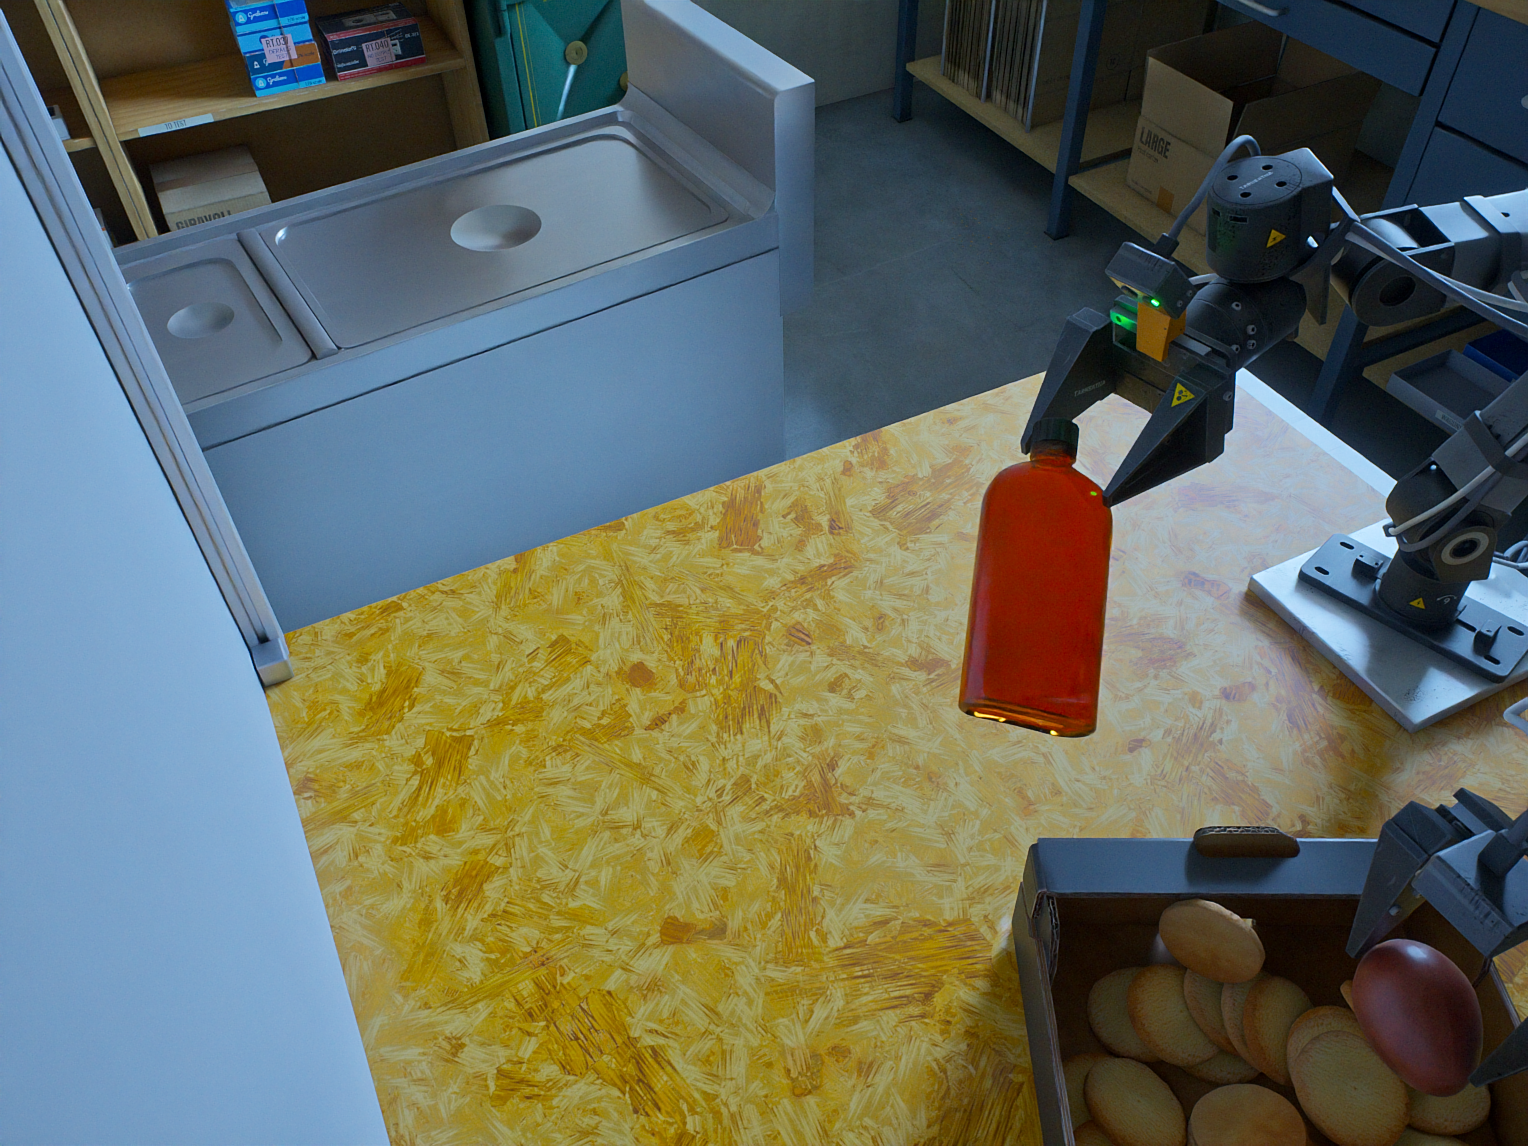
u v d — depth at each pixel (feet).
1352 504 4.170
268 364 4.654
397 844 3.338
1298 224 2.683
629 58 5.895
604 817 3.379
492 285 5.028
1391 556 3.923
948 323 9.544
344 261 5.185
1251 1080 2.820
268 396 4.524
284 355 4.693
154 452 3.203
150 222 9.114
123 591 2.025
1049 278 9.942
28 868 1.080
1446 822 2.141
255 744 3.025
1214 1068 2.809
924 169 11.254
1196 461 2.769
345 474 4.908
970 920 3.134
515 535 5.587
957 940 3.097
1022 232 10.445
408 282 5.060
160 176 9.570
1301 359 9.090
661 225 5.326
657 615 3.900
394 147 10.546
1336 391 8.250
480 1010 3.004
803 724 3.583
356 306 4.945
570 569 4.055
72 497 1.897
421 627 3.892
